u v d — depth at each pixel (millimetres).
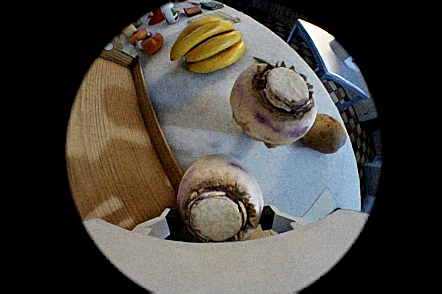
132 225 104
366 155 888
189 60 189
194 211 68
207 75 225
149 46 193
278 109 74
